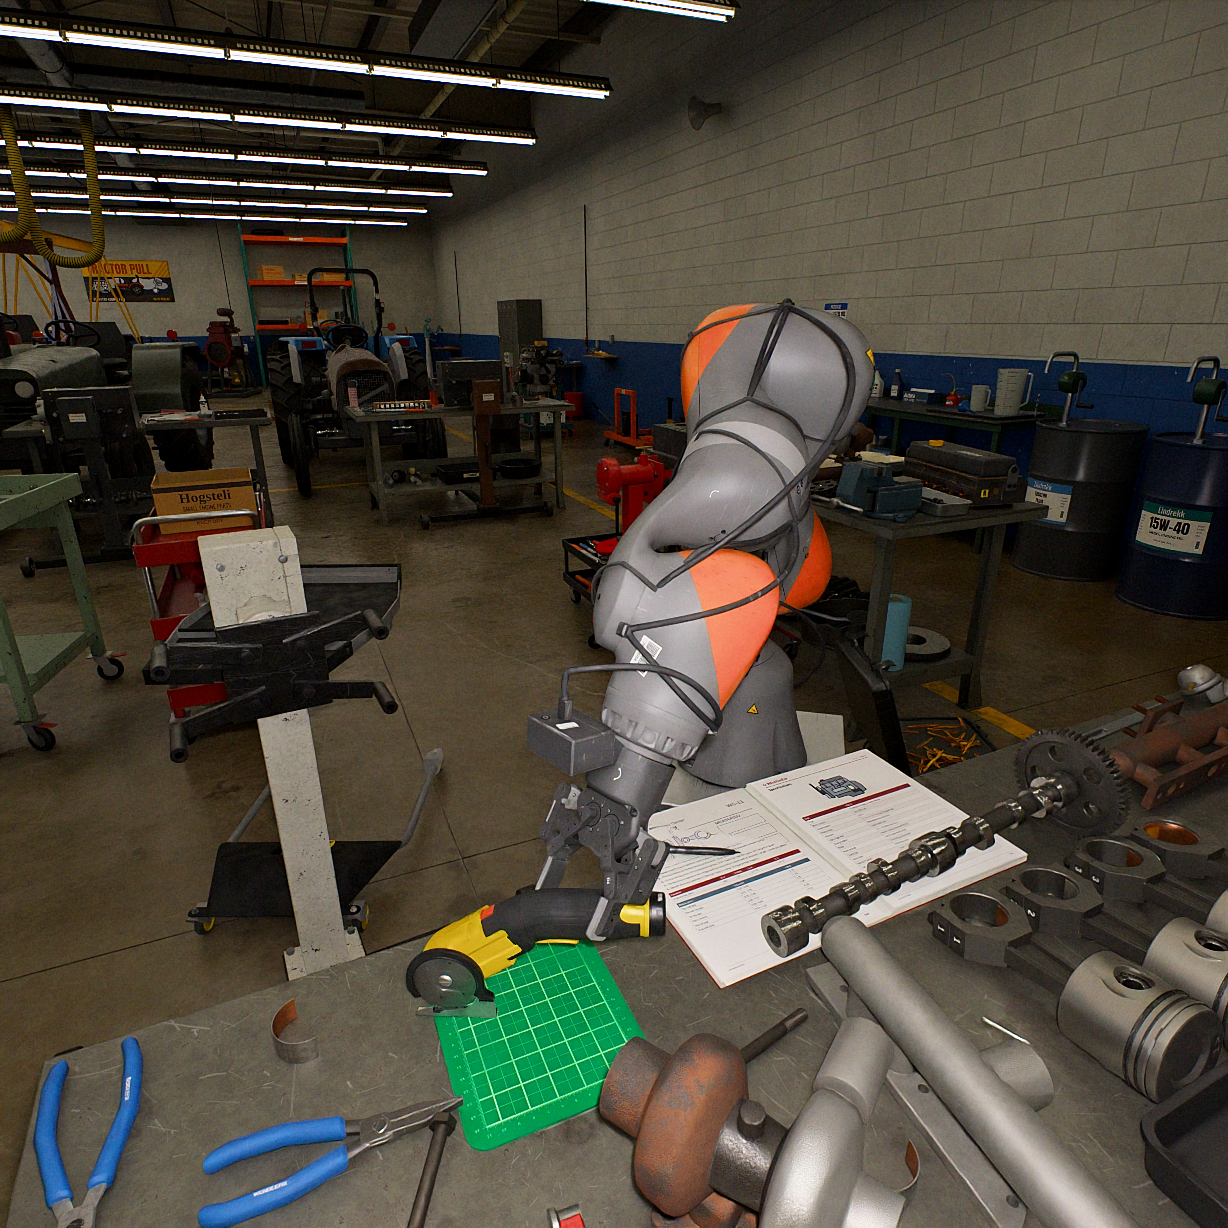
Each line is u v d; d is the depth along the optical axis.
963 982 0.779
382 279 20.375
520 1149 0.625
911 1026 0.635
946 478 2.823
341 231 19.538
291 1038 0.724
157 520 2.568
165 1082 0.683
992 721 3.001
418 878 2.182
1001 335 5.345
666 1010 0.750
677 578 0.680
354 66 7.147
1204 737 1.153
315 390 9.913
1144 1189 0.593
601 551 3.993
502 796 2.556
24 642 3.130
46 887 2.160
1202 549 3.877
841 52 6.306
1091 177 4.630
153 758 2.799
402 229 20.181
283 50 6.917
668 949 0.823
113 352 7.584
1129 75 4.356
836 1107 0.502
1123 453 4.316
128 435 4.976
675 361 9.560
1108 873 0.875
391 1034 0.727
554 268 12.797
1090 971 0.691
